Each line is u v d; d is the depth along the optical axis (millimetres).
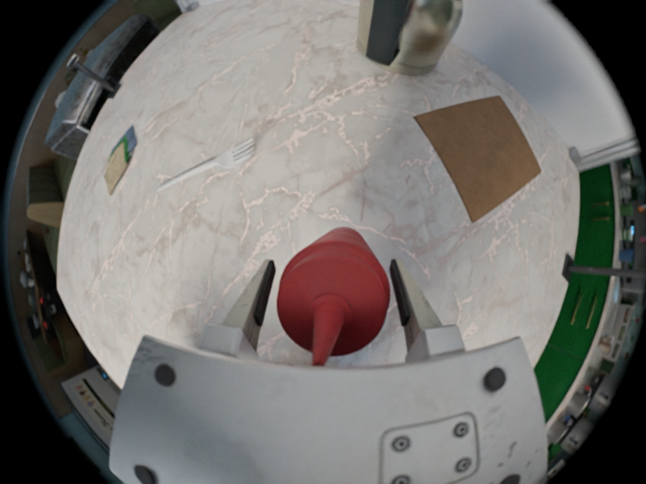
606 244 381
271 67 340
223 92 340
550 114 294
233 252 333
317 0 345
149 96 346
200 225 335
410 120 332
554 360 522
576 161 302
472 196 324
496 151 323
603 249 403
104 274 338
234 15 349
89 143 351
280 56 340
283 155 334
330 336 63
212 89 341
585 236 578
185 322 332
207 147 338
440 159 330
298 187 333
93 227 342
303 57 339
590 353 281
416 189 330
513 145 324
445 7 140
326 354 55
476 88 332
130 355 333
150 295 334
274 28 343
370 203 331
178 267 334
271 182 334
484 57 311
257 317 77
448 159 326
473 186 324
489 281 324
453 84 333
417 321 67
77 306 340
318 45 339
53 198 666
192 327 331
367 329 85
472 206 323
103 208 342
